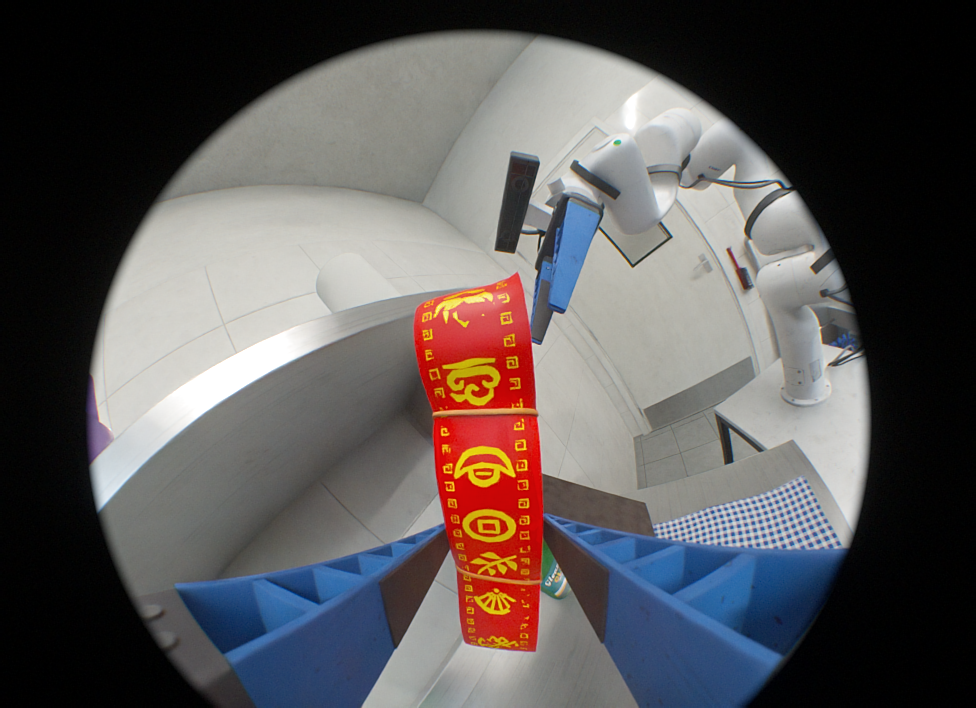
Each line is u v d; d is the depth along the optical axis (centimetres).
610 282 98.7
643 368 118.5
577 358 130.8
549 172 68.1
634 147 6.9
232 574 11.8
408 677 17.7
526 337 6.8
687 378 101.3
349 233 50.8
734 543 12.9
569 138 47.2
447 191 101.0
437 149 70.3
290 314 30.5
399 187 87.6
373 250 54.2
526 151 62.9
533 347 90.1
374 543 26.9
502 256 122.5
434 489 37.1
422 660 20.6
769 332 46.8
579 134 42.6
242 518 11.0
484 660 24.0
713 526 17.4
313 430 14.4
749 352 62.5
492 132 58.1
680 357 97.7
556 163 62.2
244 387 5.6
